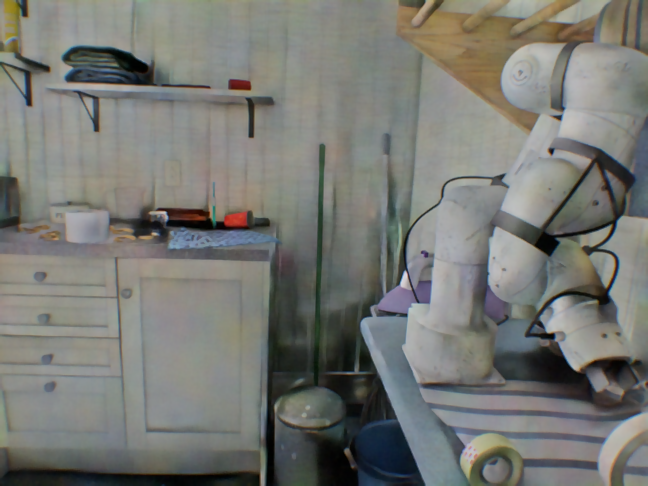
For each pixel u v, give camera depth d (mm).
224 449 1515
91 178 1874
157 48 1796
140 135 1856
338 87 1876
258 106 1868
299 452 1370
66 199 1883
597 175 436
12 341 1392
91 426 1474
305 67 1851
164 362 1449
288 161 1919
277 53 1833
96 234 1347
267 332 1446
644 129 540
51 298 1376
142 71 1722
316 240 1993
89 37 1769
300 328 2065
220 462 1595
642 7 533
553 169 442
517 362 687
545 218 442
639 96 413
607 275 742
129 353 1427
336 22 1826
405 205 1991
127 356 1428
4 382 1416
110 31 1771
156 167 1885
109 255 1324
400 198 1984
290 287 2025
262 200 1943
